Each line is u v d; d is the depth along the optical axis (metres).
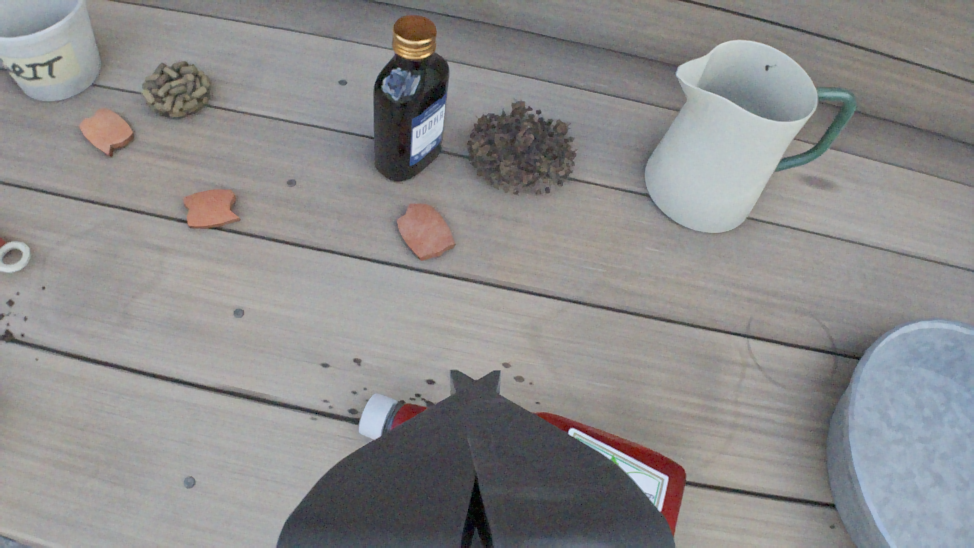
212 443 0.427
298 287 0.497
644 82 0.670
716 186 0.530
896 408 0.507
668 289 0.541
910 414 0.506
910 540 0.450
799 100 0.514
